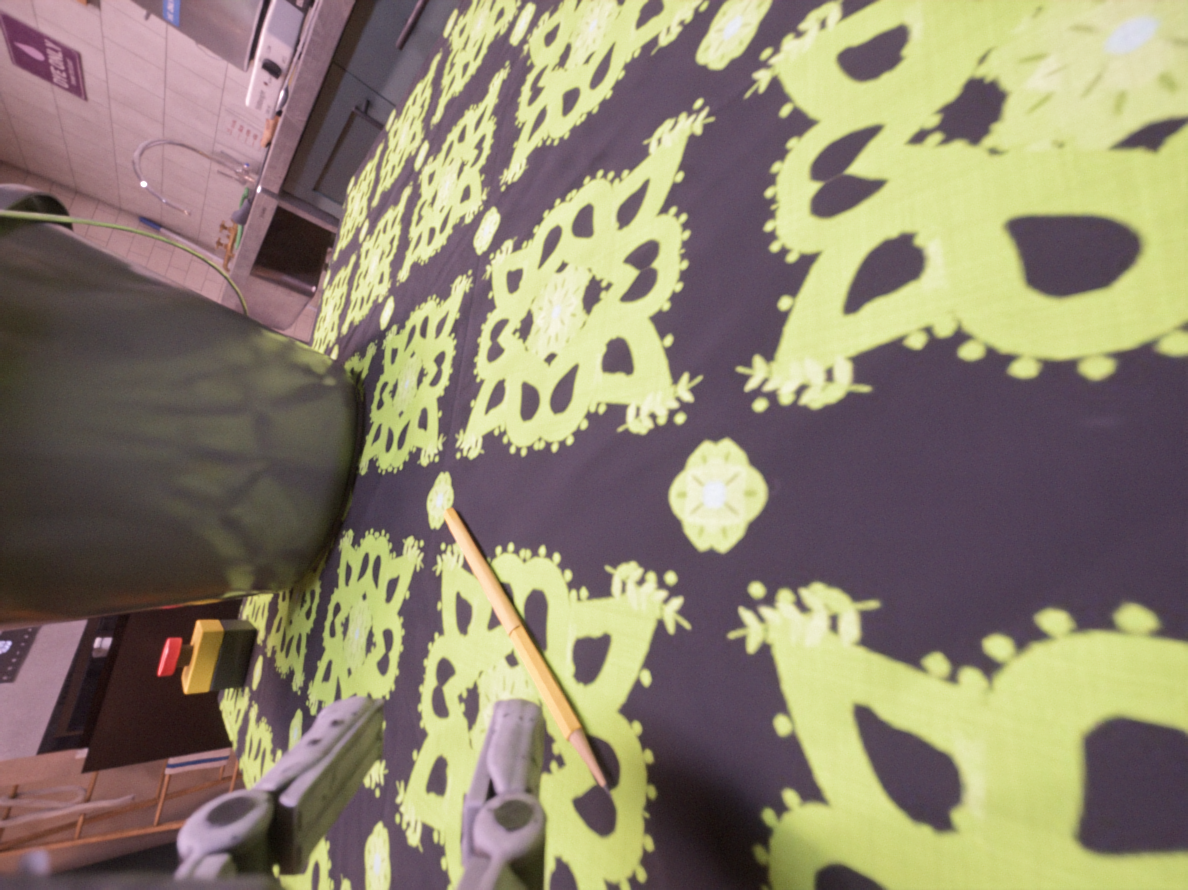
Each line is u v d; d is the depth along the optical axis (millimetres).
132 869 2018
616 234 211
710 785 124
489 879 70
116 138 1861
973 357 103
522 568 205
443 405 308
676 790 130
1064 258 95
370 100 944
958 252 110
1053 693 83
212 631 531
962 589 95
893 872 93
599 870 142
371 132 1029
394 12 780
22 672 1219
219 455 325
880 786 98
